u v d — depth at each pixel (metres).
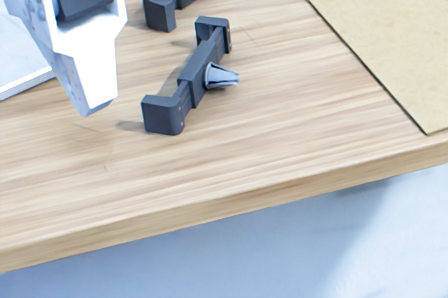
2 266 0.663
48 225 0.670
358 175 0.730
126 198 0.690
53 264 1.136
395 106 0.771
